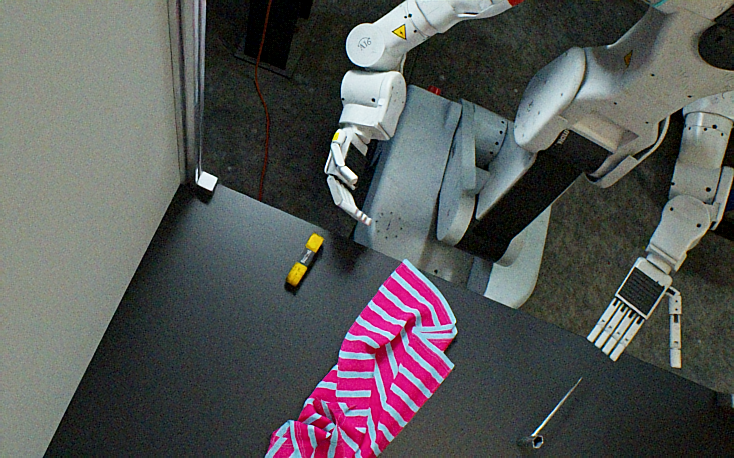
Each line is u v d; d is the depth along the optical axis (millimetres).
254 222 1021
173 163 926
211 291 972
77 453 856
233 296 969
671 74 587
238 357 929
